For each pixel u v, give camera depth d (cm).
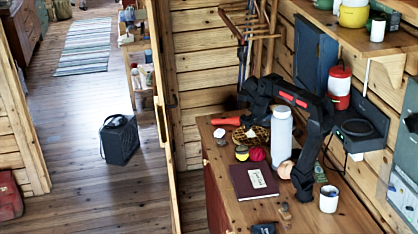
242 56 280.5
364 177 166.6
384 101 146.6
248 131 211.6
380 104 147.2
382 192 155.0
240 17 258.0
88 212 301.7
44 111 433.2
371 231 155.7
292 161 181.5
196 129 320.4
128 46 393.2
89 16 705.4
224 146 207.4
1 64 269.1
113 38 607.6
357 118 154.7
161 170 338.5
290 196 174.2
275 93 158.9
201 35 285.8
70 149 371.3
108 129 337.2
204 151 230.5
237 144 207.7
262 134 212.1
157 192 315.9
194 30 284.2
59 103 446.3
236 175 183.5
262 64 283.4
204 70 298.5
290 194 175.2
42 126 407.8
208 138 214.1
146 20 443.6
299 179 165.9
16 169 308.1
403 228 142.5
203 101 310.1
